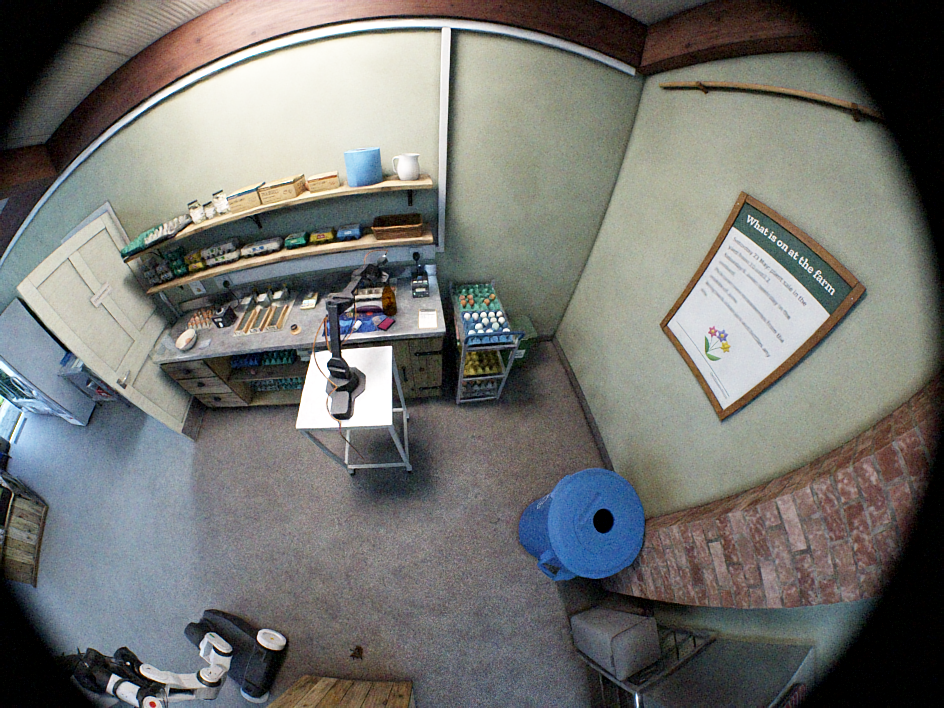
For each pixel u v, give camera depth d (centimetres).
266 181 111.8
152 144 62.7
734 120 42.7
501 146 119.2
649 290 131.1
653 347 133.3
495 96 95.2
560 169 131.0
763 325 60.4
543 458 190.1
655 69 62.3
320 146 105.1
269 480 166.1
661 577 76.9
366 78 80.6
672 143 81.8
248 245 128.8
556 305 230.4
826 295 30.2
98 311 81.2
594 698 62.3
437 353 169.1
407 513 162.0
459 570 137.1
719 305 82.7
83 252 61.1
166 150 70.6
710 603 44.6
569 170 131.3
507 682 81.7
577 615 106.2
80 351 65.9
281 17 39.7
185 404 171.7
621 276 154.9
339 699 56.4
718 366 86.1
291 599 111.2
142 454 152.4
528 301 222.8
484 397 210.5
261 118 82.3
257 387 200.7
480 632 108.1
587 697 64.2
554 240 174.7
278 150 99.9
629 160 117.3
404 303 166.5
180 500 137.2
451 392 228.2
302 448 187.0
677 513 99.3
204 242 127.5
